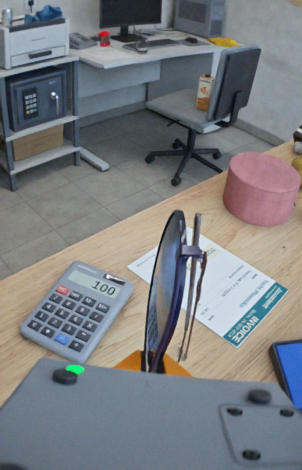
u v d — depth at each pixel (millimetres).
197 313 542
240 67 1993
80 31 2542
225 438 67
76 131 2409
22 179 2418
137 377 95
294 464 57
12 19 1877
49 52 1957
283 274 613
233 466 57
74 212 2185
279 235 690
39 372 89
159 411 78
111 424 69
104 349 490
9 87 1964
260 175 686
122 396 83
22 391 77
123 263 613
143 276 591
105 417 72
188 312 169
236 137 3074
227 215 726
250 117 3092
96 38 2528
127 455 59
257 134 3098
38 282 570
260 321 535
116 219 2158
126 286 550
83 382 88
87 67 2567
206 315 540
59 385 84
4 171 2484
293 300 570
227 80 1957
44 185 2377
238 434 69
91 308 520
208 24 2705
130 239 658
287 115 2813
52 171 2506
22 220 2105
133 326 521
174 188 2429
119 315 534
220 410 80
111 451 60
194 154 2553
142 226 686
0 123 2234
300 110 2704
